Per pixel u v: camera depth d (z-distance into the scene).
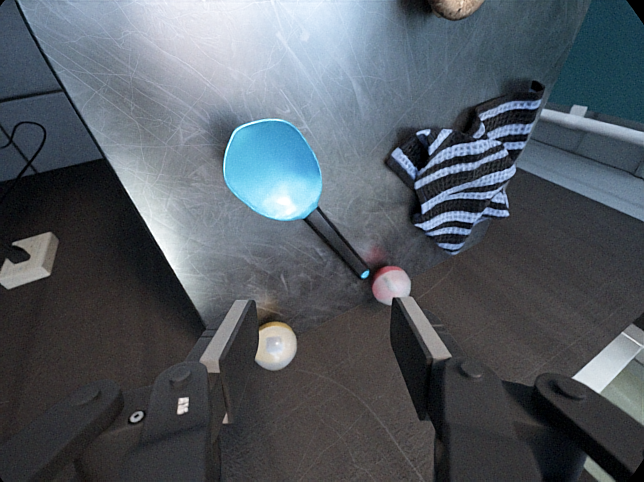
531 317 0.418
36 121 0.799
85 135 0.871
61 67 0.139
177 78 0.164
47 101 0.786
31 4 0.121
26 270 0.511
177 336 0.425
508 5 0.246
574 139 0.777
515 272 0.484
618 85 0.481
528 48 0.290
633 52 0.447
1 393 0.372
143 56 0.151
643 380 0.448
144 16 0.142
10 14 0.655
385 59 0.220
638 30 0.427
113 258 0.560
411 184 0.324
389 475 0.292
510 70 0.297
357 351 0.394
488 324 0.414
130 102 0.160
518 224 0.577
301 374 0.374
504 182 0.363
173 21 0.149
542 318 0.416
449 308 0.438
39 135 0.819
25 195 0.768
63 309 0.472
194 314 0.453
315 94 0.210
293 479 0.293
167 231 0.217
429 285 0.473
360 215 0.318
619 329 0.397
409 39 0.220
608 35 0.468
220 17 0.157
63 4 0.127
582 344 0.384
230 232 0.246
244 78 0.181
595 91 0.512
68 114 0.823
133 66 0.151
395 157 0.284
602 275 0.469
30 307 0.479
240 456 0.310
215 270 0.263
